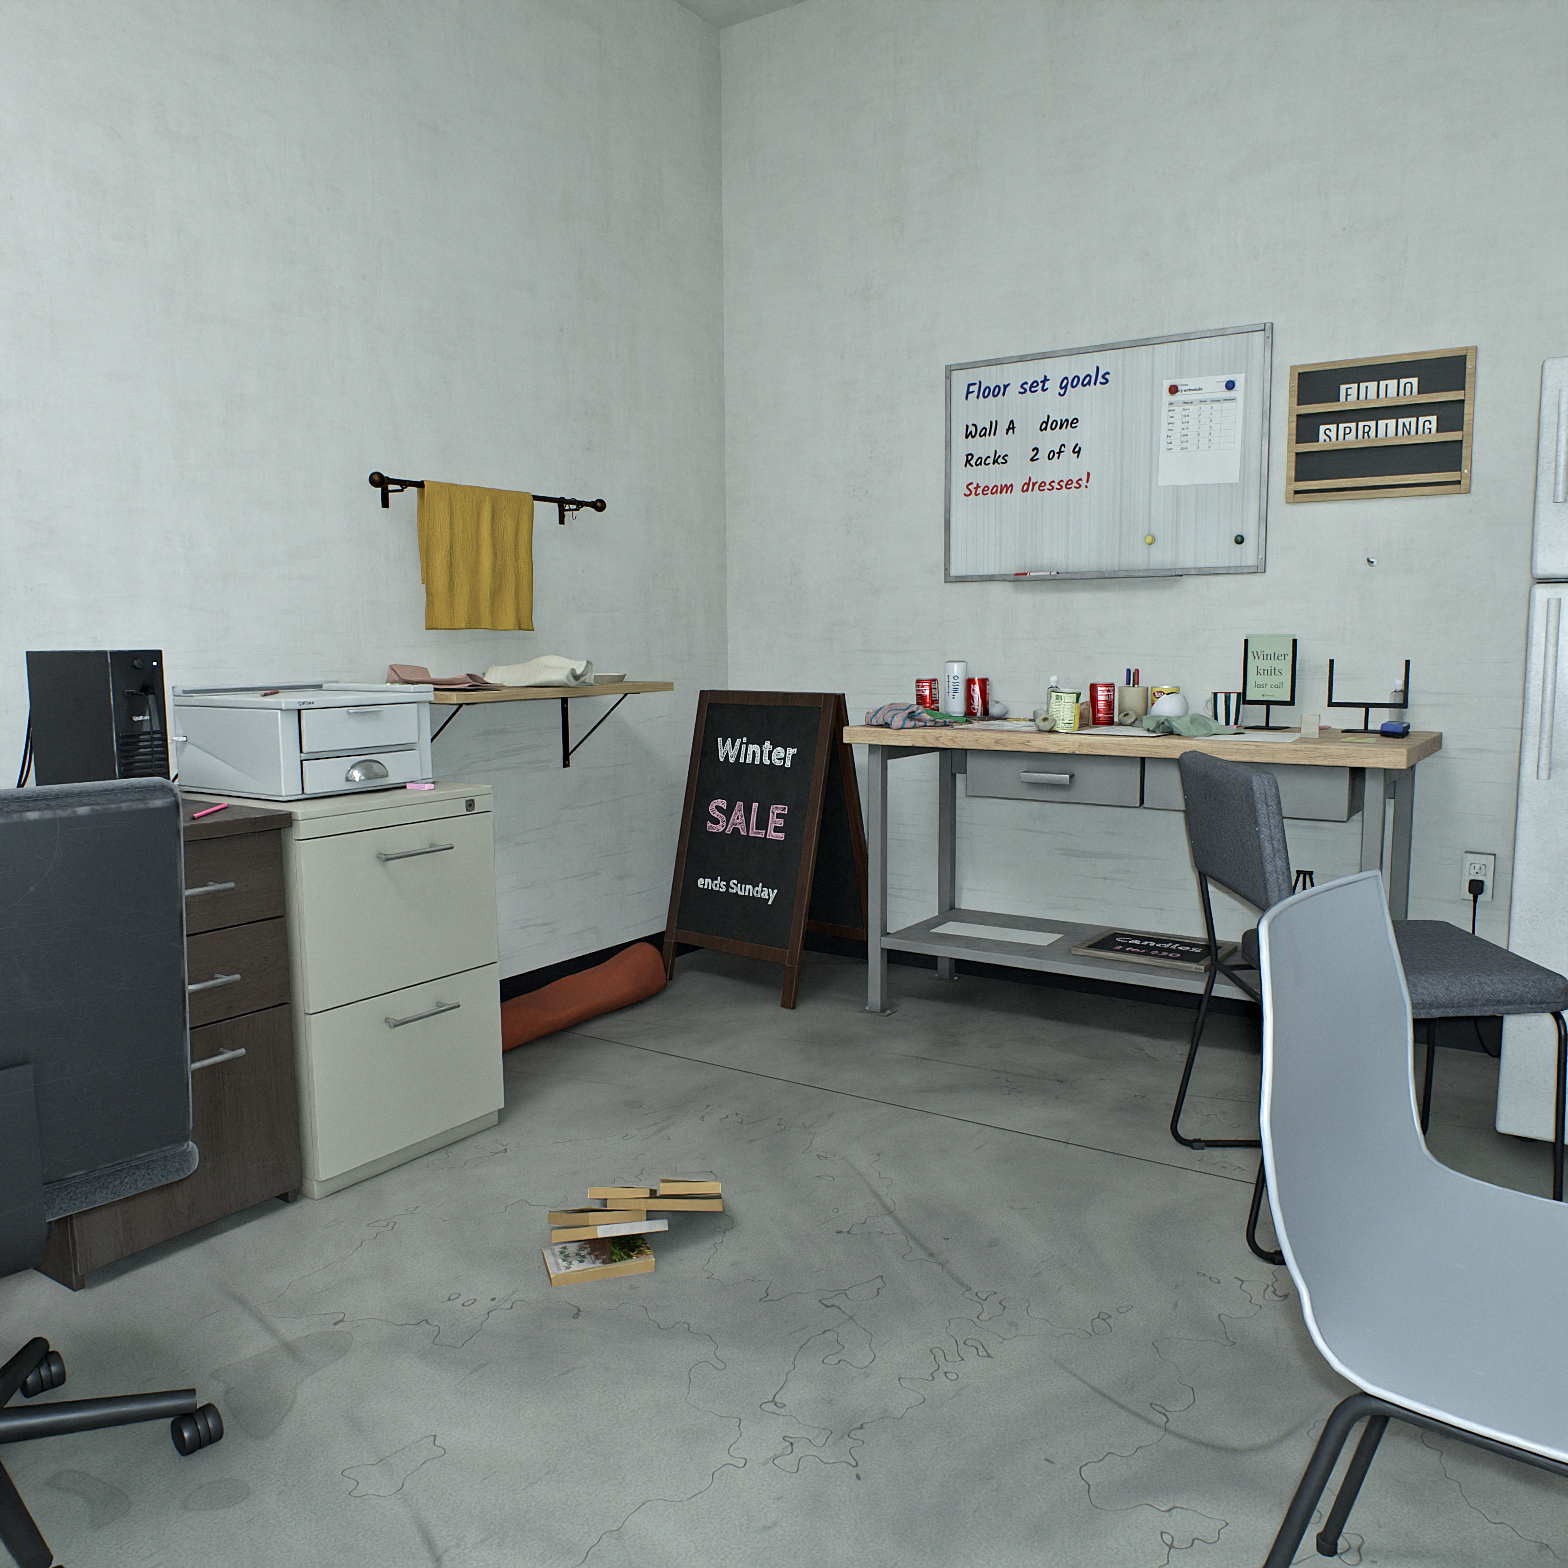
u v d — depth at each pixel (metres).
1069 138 3.516
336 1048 2.387
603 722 3.862
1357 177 3.127
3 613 2.429
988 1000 3.693
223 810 2.303
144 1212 2.122
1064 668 3.693
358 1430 1.689
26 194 2.409
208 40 2.687
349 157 2.997
